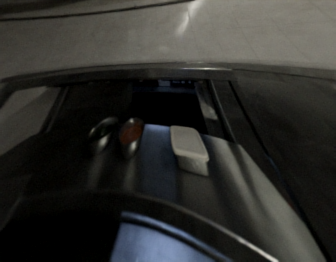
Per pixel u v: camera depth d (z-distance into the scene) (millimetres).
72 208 420
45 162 547
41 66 1056
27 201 454
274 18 794
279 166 365
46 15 1276
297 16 779
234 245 345
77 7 1306
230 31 809
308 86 626
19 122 899
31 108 919
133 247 568
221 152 496
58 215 664
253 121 391
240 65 680
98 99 790
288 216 393
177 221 365
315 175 553
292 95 619
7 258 639
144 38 942
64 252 598
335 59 681
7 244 671
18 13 1415
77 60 1003
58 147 597
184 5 990
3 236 696
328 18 753
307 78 637
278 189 552
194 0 988
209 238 352
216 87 666
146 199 384
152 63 792
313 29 741
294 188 356
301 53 703
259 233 358
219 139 548
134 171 435
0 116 947
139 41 941
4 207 462
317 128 583
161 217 372
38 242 640
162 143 512
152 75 490
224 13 874
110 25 1093
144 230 597
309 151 568
